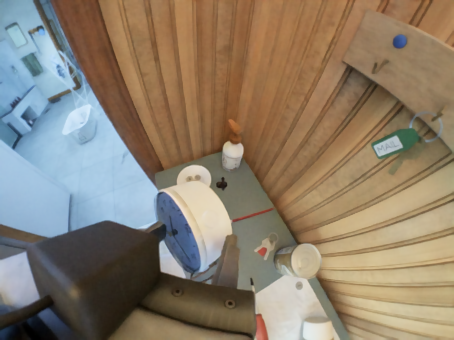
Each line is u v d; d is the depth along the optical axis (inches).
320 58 6.79
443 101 2.28
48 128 65.59
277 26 8.20
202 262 4.48
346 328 9.29
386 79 3.95
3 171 17.79
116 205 45.37
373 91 5.06
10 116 47.90
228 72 12.53
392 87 3.85
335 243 10.04
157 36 7.69
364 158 6.58
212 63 11.22
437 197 3.27
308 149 10.47
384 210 5.94
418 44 2.30
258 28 9.78
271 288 11.78
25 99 58.80
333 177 9.03
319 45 6.43
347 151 7.51
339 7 4.34
